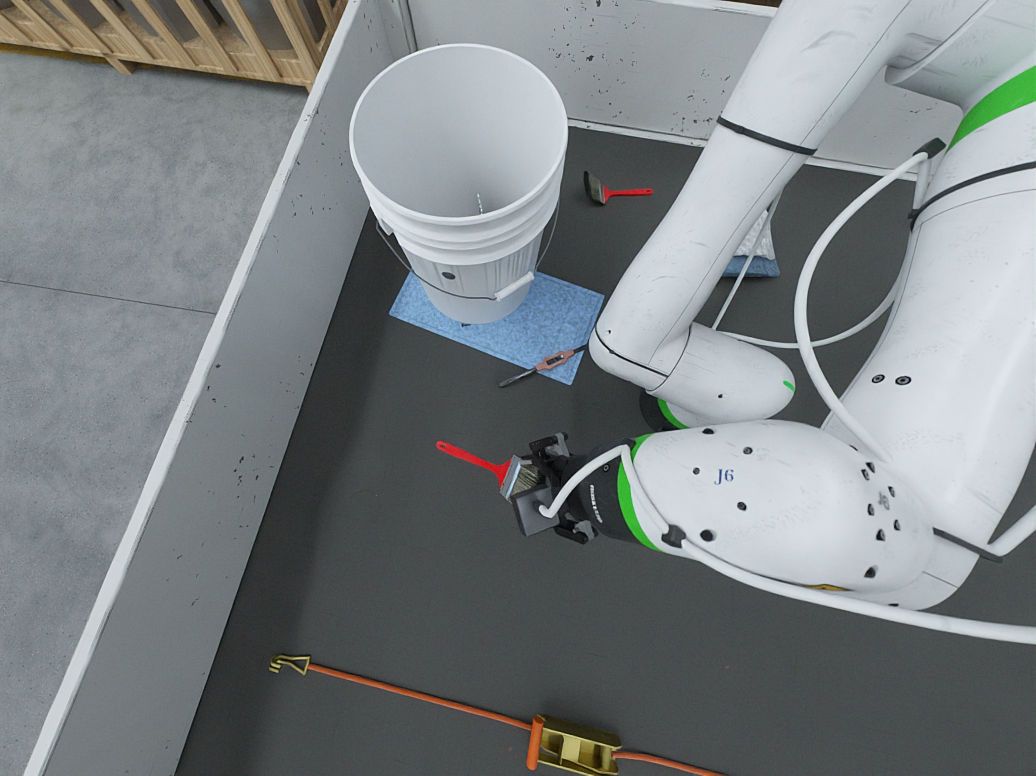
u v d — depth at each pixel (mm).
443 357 761
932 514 213
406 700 621
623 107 838
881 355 272
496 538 678
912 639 629
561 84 818
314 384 752
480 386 745
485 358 759
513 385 744
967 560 220
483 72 510
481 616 648
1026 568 651
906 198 830
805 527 174
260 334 583
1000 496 217
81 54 2288
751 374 483
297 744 609
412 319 777
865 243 805
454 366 756
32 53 2297
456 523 685
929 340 246
